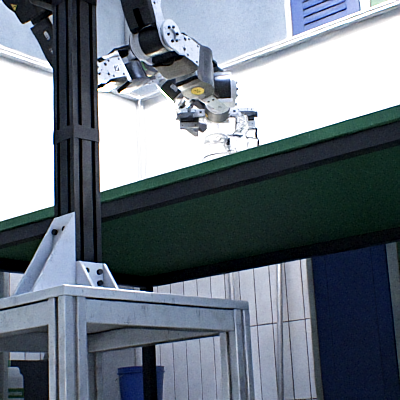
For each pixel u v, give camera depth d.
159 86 2.023
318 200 1.960
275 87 2.675
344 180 1.804
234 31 3.883
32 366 3.205
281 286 3.376
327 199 1.955
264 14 3.784
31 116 2.658
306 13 2.996
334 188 1.863
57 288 1.275
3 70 2.610
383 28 2.459
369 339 2.642
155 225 2.120
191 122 1.915
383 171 1.752
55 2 1.696
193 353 3.741
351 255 2.730
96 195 1.603
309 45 2.617
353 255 2.725
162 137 2.954
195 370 3.719
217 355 3.654
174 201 1.769
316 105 2.566
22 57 2.653
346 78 2.513
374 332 2.635
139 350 3.952
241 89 2.762
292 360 3.407
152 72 2.014
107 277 1.553
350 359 2.674
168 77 1.704
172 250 2.437
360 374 2.643
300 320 3.413
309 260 2.830
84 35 1.666
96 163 1.619
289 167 1.578
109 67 1.887
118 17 4.352
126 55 2.008
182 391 3.748
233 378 1.496
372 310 2.651
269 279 3.543
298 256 2.471
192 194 1.722
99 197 1.607
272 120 2.662
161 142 2.954
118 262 2.573
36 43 3.896
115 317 1.324
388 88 2.418
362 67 2.484
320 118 2.549
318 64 2.585
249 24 3.832
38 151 2.652
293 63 2.645
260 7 3.806
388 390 2.575
